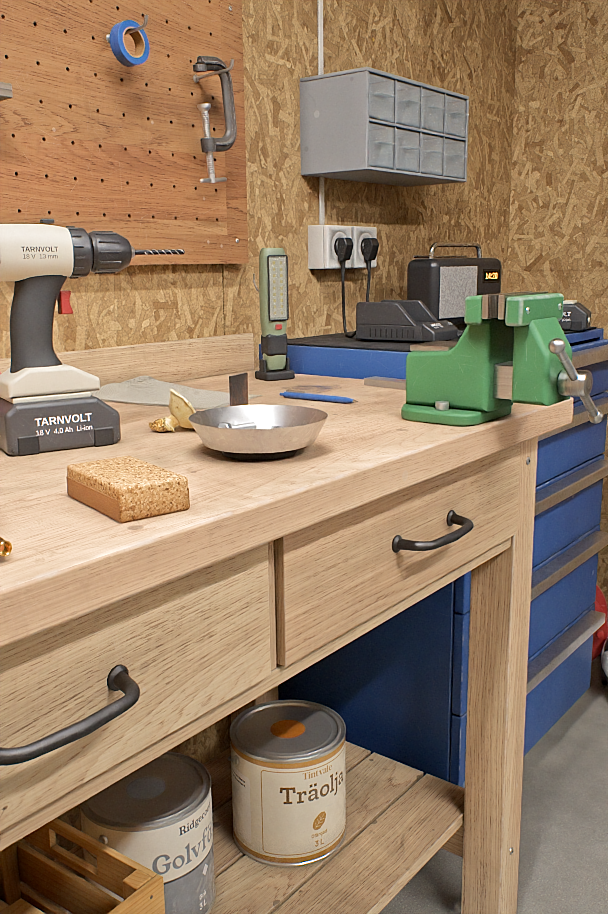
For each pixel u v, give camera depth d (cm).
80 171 129.2
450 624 153.9
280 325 150.3
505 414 113.3
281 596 84.9
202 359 155.6
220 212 153.2
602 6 223.0
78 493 74.8
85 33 127.0
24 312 93.5
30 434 93.7
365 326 166.0
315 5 170.6
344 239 176.0
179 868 116.0
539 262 245.2
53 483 81.8
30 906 106.6
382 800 147.2
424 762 163.1
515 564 129.5
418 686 160.7
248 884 127.8
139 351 143.8
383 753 168.9
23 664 61.5
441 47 208.5
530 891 155.3
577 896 154.0
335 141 167.0
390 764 157.6
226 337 159.8
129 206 137.2
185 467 87.6
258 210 165.0
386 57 191.4
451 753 159.3
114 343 141.8
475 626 135.0
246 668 81.4
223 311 161.2
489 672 134.9
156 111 139.1
